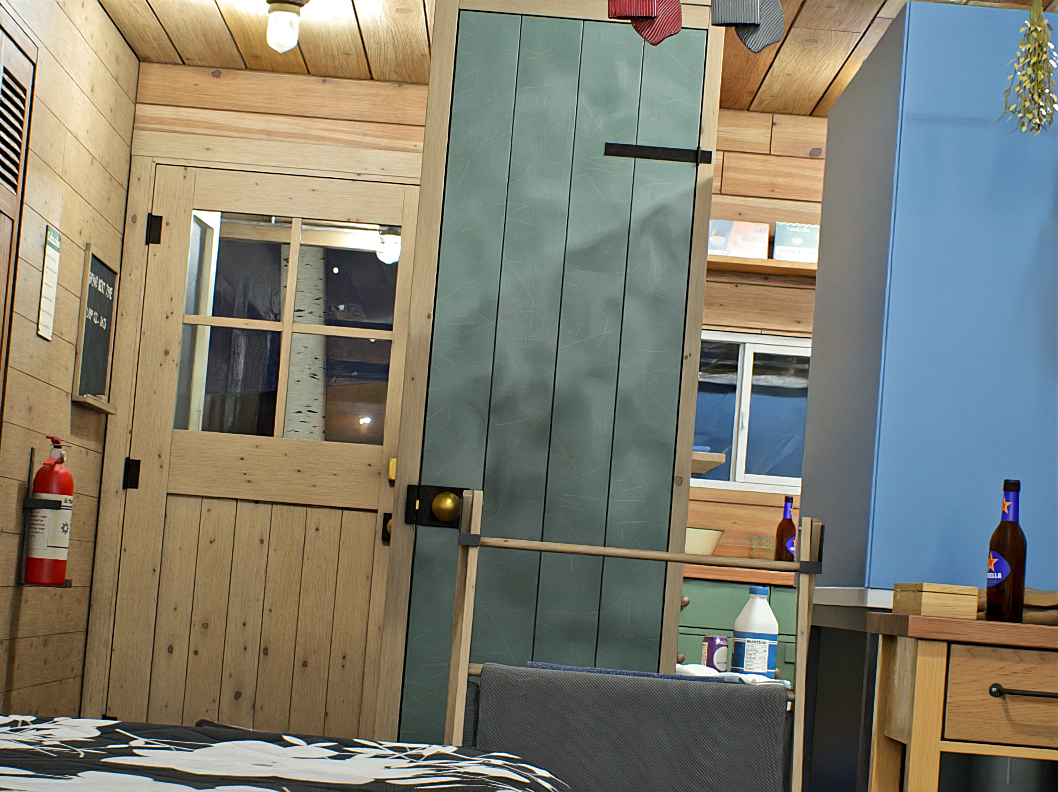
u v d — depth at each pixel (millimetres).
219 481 8384
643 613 5640
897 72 4664
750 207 8479
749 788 4463
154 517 8373
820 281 5584
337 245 11259
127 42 8260
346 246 11260
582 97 5717
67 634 7982
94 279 7897
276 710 8346
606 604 5640
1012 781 6596
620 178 5705
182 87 8484
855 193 5116
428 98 5713
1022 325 4579
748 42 4135
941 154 4598
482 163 5704
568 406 5669
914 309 4578
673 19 4116
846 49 7451
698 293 5690
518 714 4466
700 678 4676
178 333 8415
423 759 2982
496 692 4468
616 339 5680
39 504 7077
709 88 5721
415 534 5668
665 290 5689
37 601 7416
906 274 4582
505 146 5707
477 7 5728
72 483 7130
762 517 8409
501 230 5694
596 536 5650
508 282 5686
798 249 8353
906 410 4566
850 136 5268
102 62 7779
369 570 8380
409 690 5622
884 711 4401
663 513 5655
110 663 8351
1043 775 6620
